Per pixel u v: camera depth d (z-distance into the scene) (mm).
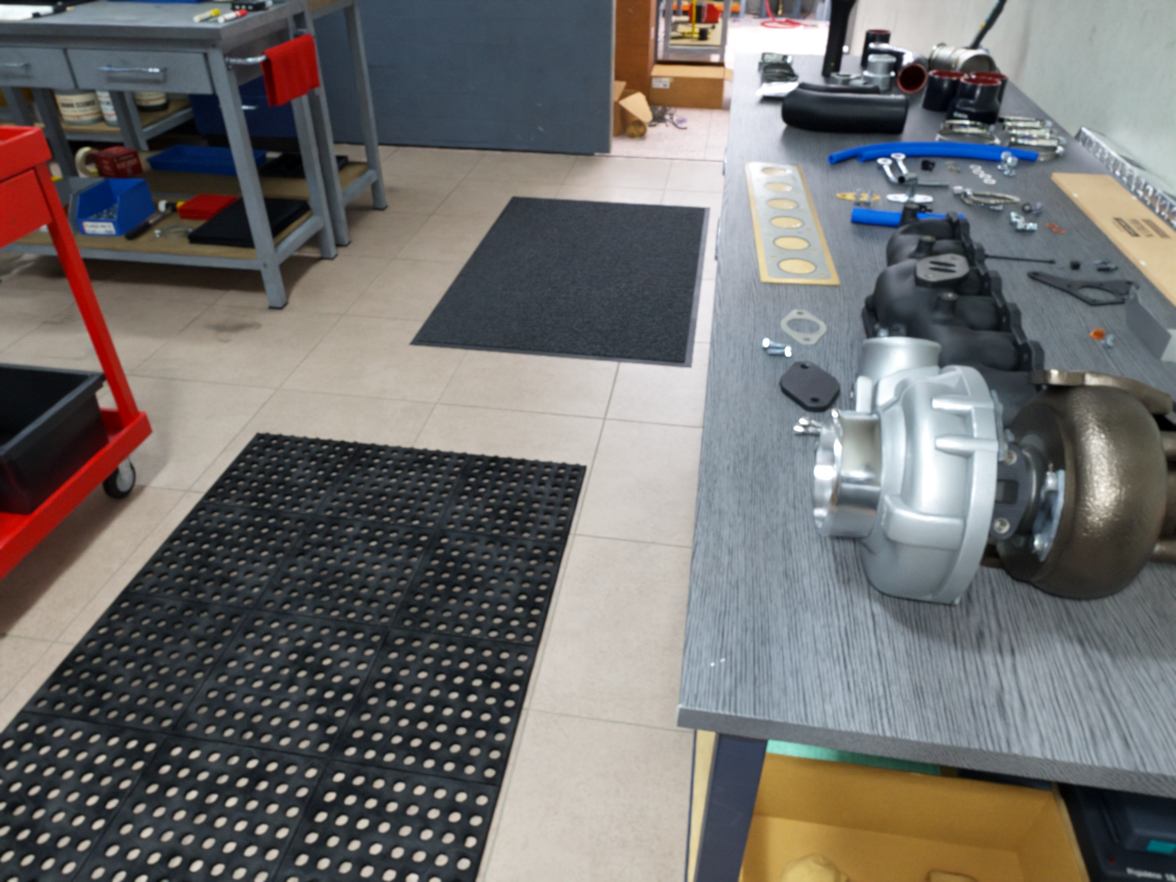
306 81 2712
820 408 913
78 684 1576
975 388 601
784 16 8008
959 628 661
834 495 625
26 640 1680
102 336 1864
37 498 1783
